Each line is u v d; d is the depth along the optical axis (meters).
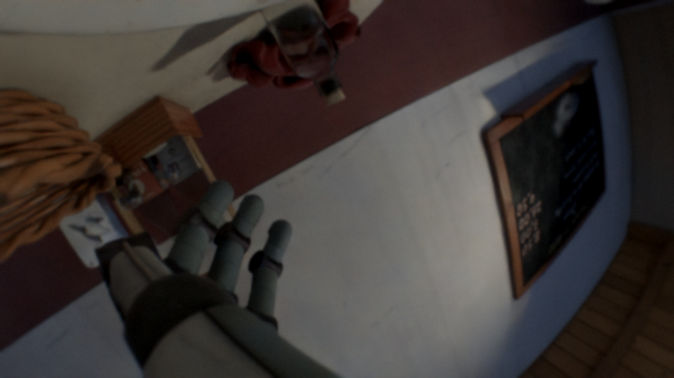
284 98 0.506
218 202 0.117
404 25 0.543
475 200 0.693
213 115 0.475
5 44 0.057
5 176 0.060
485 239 0.737
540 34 0.676
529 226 0.784
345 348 0.664
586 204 0.917
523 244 0.791
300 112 0.520
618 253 1.244
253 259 0.135
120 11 0.074
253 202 0.139
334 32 0.279
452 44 0.586
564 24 0.712
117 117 0.218
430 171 0.631
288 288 0.584
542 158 0.746
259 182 0.524
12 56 0.065
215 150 0.488
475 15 0.591
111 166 0.146
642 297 0.857
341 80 0.530
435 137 0.618
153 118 0.238
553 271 0.931
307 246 0.577
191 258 0.094
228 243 0.122
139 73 0.170
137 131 0.236
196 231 0.103
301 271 0.584
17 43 0.062
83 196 0.181
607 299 1.076
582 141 0.825
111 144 0.230
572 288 1.053
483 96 0.641
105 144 0.229
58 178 0.090
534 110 0.601
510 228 0.735
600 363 0.786
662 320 0.728
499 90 0.655
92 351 0.471
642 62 0.805
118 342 0.489
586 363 0.889
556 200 0.817
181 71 0.218
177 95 0.274
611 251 1.198
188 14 0.105
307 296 0.601
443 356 0.799
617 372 0.735
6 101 0.072
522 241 0.785
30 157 0.075
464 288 0.751
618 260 1.207
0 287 0.372
